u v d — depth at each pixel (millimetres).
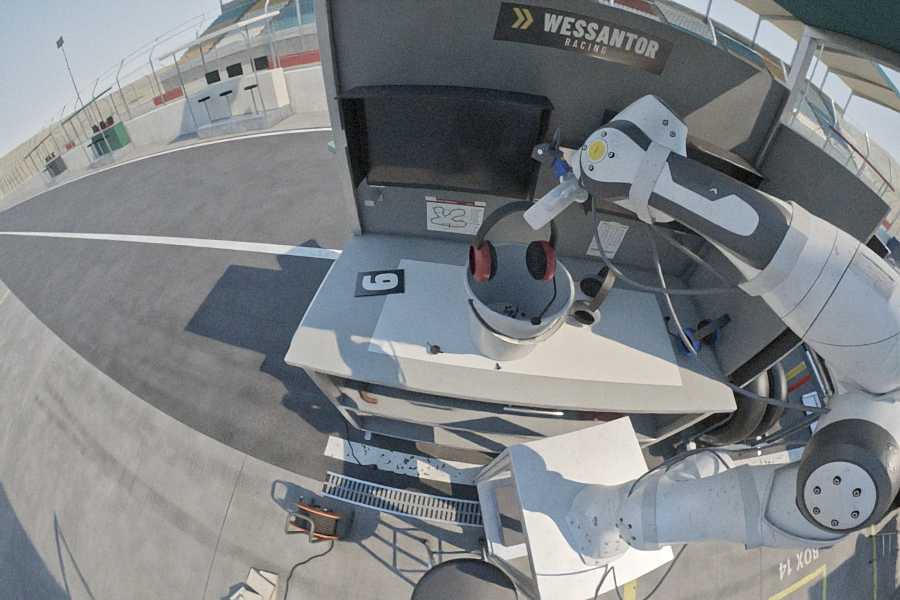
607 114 656
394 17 585
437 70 699
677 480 323
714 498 240
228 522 1139
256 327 2046
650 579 971
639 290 1040
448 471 1475
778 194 564
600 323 932
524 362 836
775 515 147
